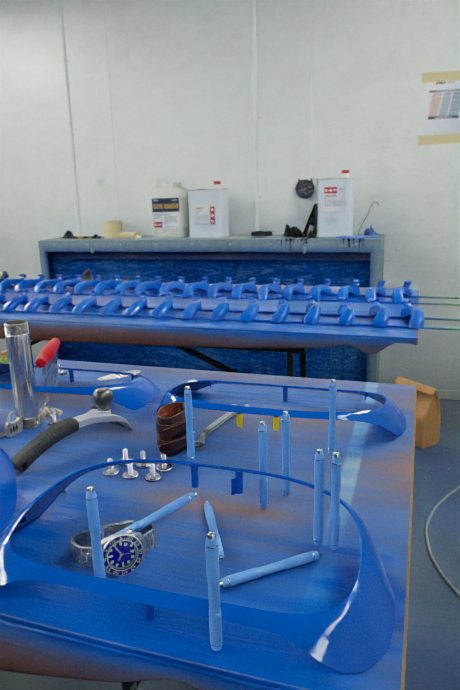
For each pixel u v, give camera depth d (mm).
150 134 3327
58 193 3619
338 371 3086
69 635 532
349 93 2933
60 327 1886
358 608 506
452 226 2944
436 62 2770
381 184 3000
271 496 762
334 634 486
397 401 1084
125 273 3341
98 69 3323
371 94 2901
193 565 624
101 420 949
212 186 3292
